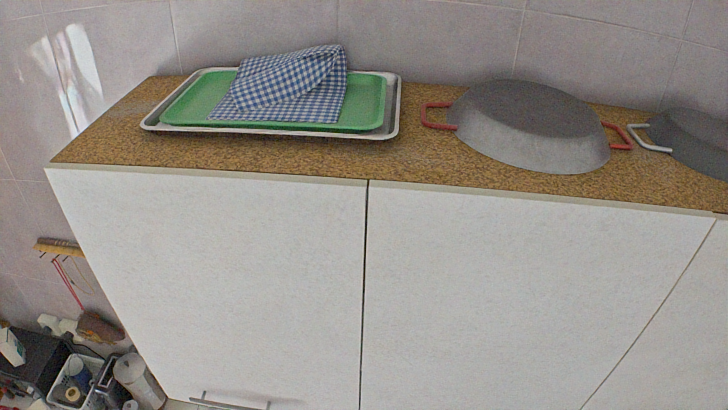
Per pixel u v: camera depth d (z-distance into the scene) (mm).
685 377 766
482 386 813
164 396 1584
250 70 752
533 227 548
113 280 709
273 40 773
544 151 570
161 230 614
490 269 603
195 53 797
